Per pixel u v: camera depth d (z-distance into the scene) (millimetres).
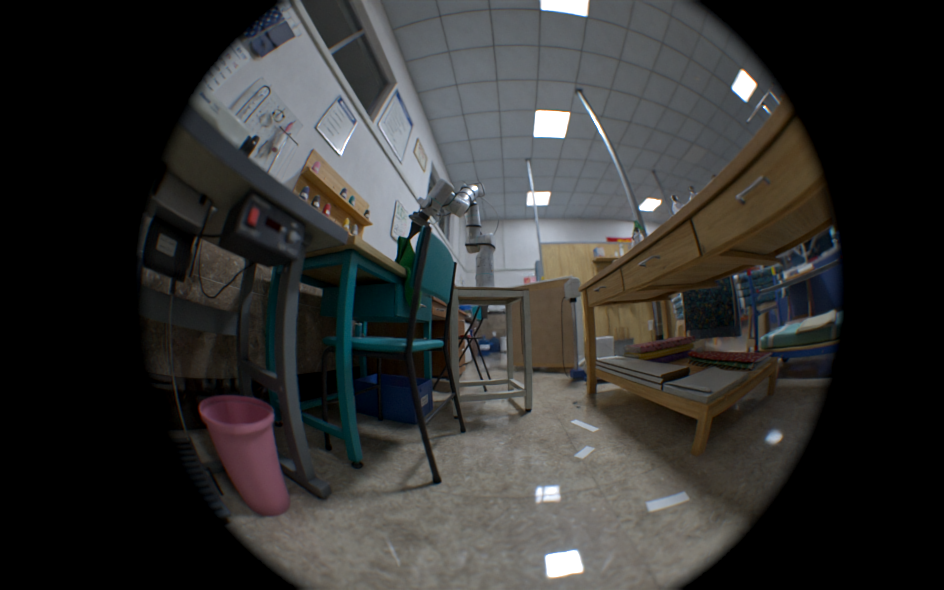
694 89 1245
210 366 277
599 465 490
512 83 2197
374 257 703
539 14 1009
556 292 2396
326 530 150
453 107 2623
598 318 3136
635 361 1010
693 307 1119
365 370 1297
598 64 1620
